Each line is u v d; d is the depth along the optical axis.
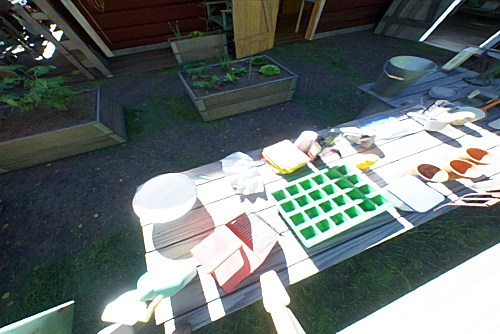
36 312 0.991
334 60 2.780
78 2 2.567
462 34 3.298
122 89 2.526
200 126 1.941
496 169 0.612
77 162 1.684
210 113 1.881
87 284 1.060
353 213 0.522
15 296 1.039
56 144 1.545
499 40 2.436
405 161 0.649
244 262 0.371
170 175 0.576
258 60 2.011
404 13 3.019
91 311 0.982
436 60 2.690
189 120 2.022
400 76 1.130
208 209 0.563
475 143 0.689
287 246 0.486
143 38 3.259
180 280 0.352
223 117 2.023
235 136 1.819
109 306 0.234
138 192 0.536
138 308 0.233
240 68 1.896
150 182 0.563
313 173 0.633
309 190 0.541
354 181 0.591
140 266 1.113
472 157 0.604
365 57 2.856
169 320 0.404
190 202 0.563
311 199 0.522
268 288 0.256
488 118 1.106
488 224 1.184
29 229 1.290
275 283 0.266
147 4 2.843
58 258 1.160
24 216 1.362
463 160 0.552
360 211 0.493
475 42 3.046
